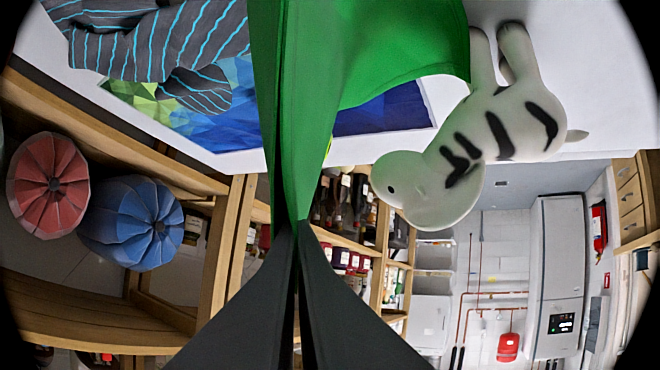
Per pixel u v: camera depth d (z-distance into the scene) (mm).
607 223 1849
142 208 478
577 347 2060
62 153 348
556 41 146
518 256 3182
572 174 2163
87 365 344
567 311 2179
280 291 57
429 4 152
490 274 3291
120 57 204
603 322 1522
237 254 636
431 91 237
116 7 143
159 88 234
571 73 168
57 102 300
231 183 636
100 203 463
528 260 3097
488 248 3414
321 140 110
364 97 240
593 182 2220
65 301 439
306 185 98
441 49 182
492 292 3131
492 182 2656
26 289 362
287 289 59
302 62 80
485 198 3128
